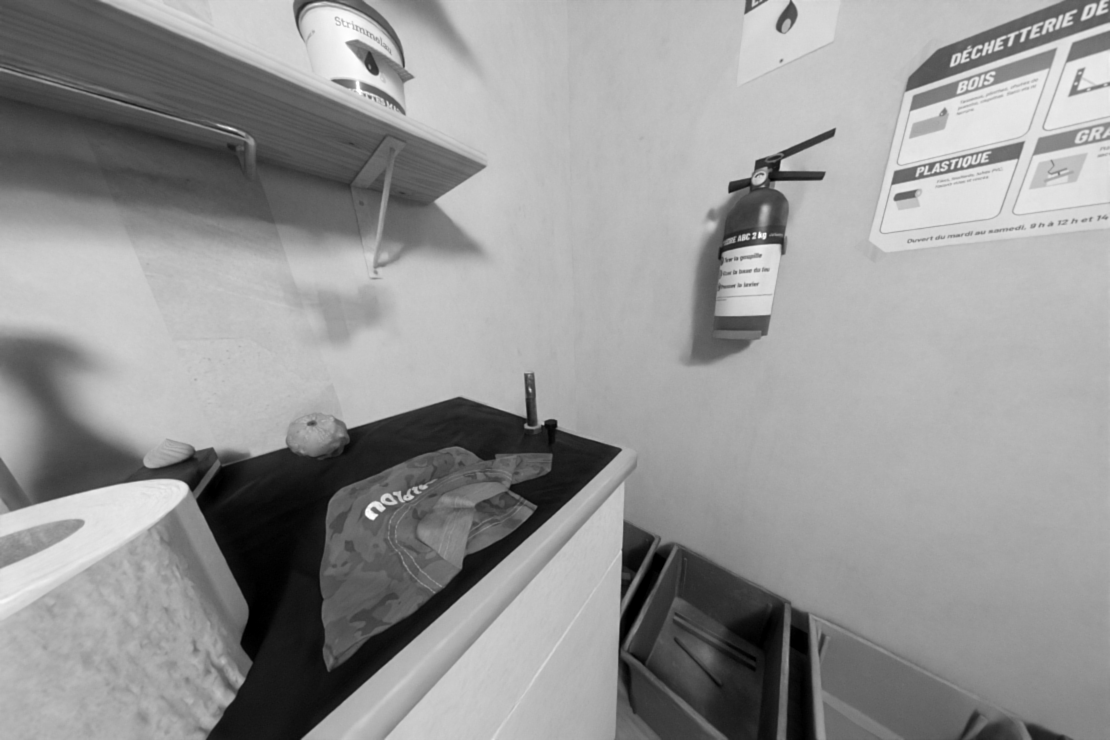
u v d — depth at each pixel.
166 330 0.341
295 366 0.438
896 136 0.457
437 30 0.522
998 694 0.527
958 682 0.560
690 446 0.822
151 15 0.197
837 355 0.568
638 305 0.826
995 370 0.448
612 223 0.819
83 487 0.312
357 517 0.215
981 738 0.522
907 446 0.533
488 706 0.227
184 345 0.353
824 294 0.560
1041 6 0.358
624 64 0.699
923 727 0.575
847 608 0.658
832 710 0.642
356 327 0.495
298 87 0.262
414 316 0.569
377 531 0.207
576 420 1.109
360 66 0.331
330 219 0.445
